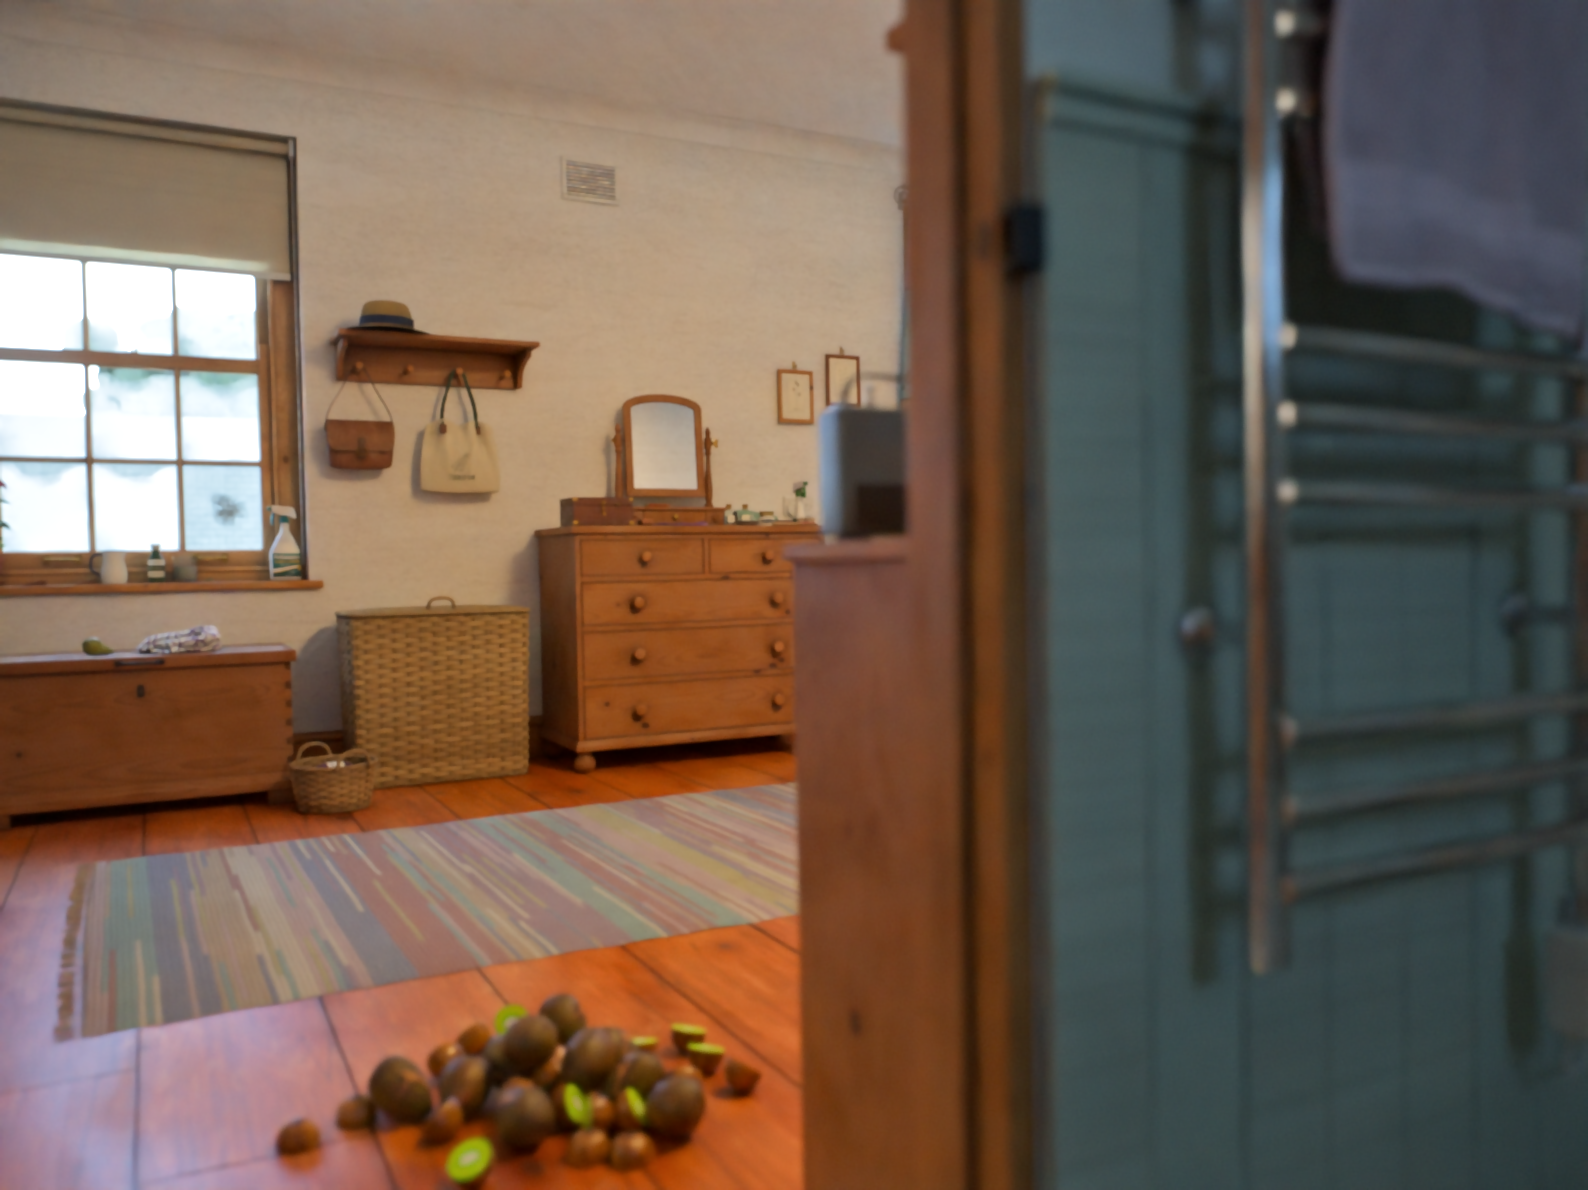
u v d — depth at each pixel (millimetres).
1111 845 903
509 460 4809
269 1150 1609
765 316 5310
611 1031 1790
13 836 3563
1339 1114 1022
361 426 4466
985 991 900
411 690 4261
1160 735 923
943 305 902
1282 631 869
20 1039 2007
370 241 4555
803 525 4833
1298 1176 1000
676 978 2249
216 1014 2105
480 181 4737
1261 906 876
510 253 4796
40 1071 1877
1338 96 855
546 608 4764
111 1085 1821
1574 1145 1177
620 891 2832
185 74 4264
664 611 4586
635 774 4434
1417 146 906
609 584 4485
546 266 4863
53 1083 1832
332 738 4505
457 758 4347
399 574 4625
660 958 2364
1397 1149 1057
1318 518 997
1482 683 1098
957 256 893
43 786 3692
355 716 4198
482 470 4675
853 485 1294
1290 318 978
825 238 5438
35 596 4088
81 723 3735
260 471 4505
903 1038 1223
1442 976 1081
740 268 5251
